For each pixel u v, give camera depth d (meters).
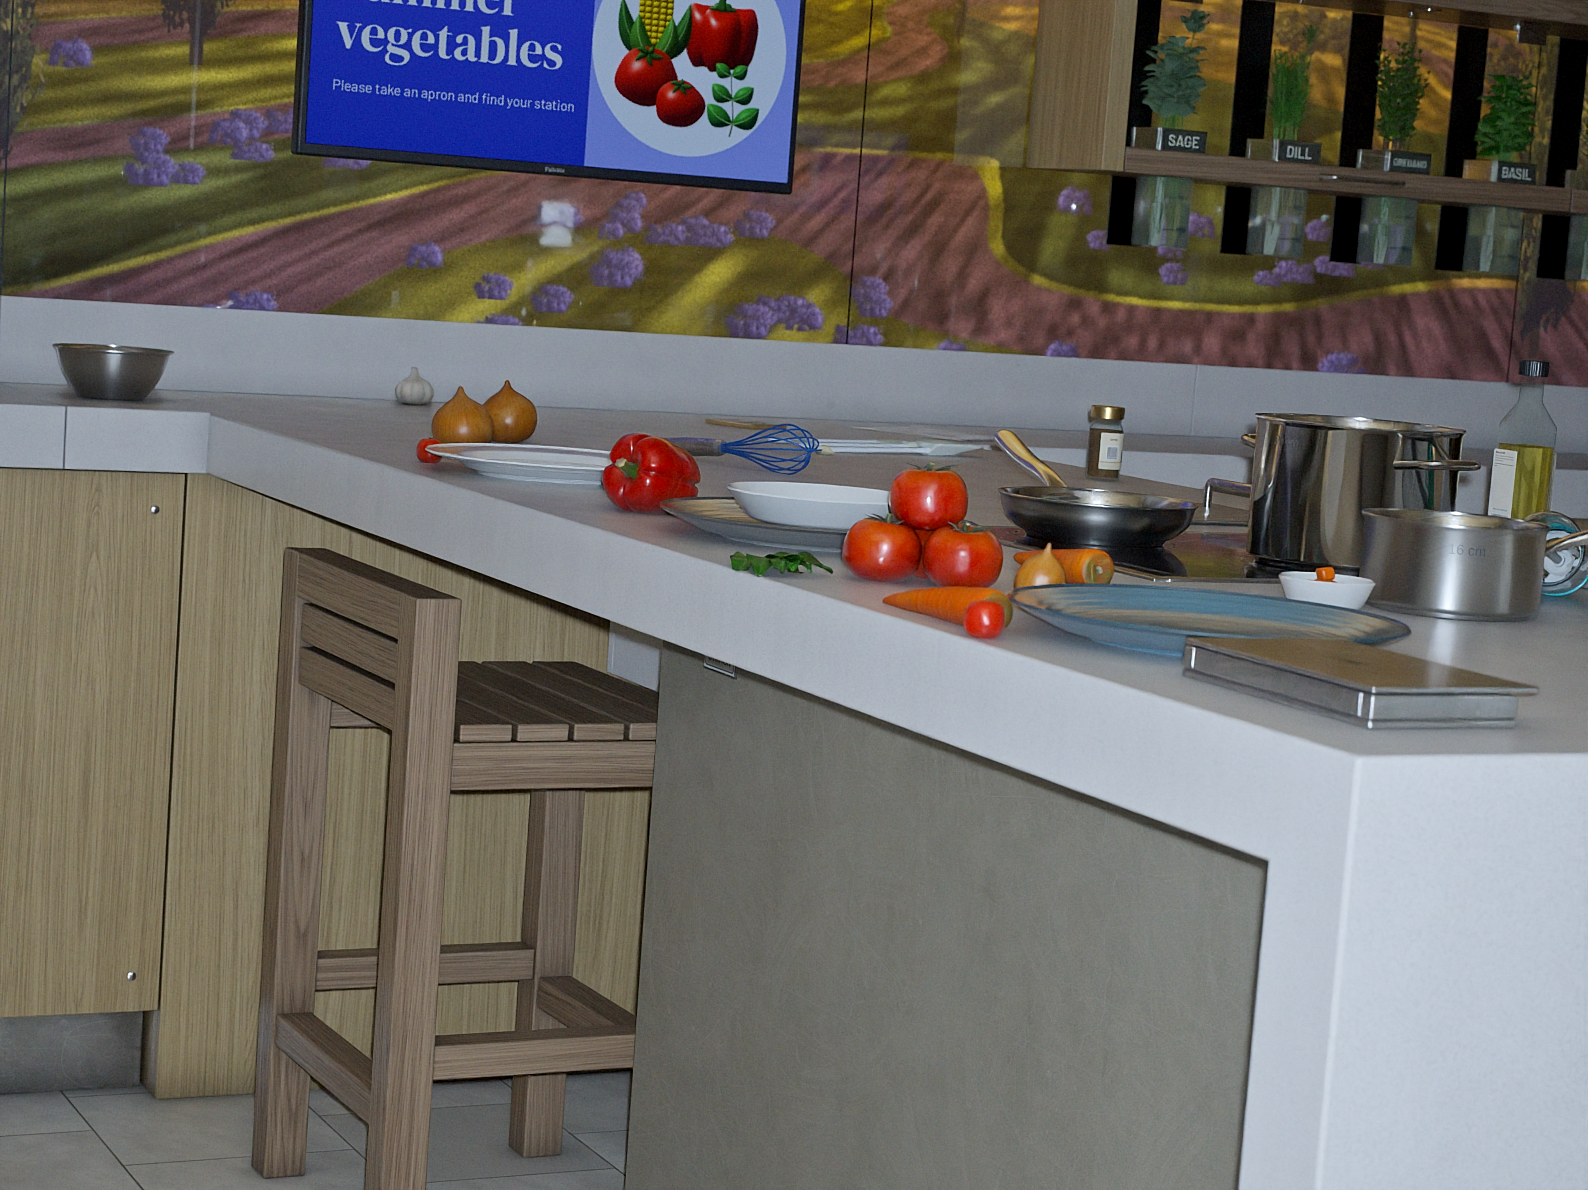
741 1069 3.161
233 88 4.342
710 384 4.731
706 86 4.370
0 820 3.927
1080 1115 2.576
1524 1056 1.877
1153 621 2.320
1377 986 1.819
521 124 4.254
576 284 4.614
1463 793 1.828
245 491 4.012
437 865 3.380
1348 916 1.802
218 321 4.374
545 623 4.227
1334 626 2.335
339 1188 3.759
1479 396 5.398
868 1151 2.912
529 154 4.265
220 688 4.033
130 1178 3.738
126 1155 3.826
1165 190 5.056
